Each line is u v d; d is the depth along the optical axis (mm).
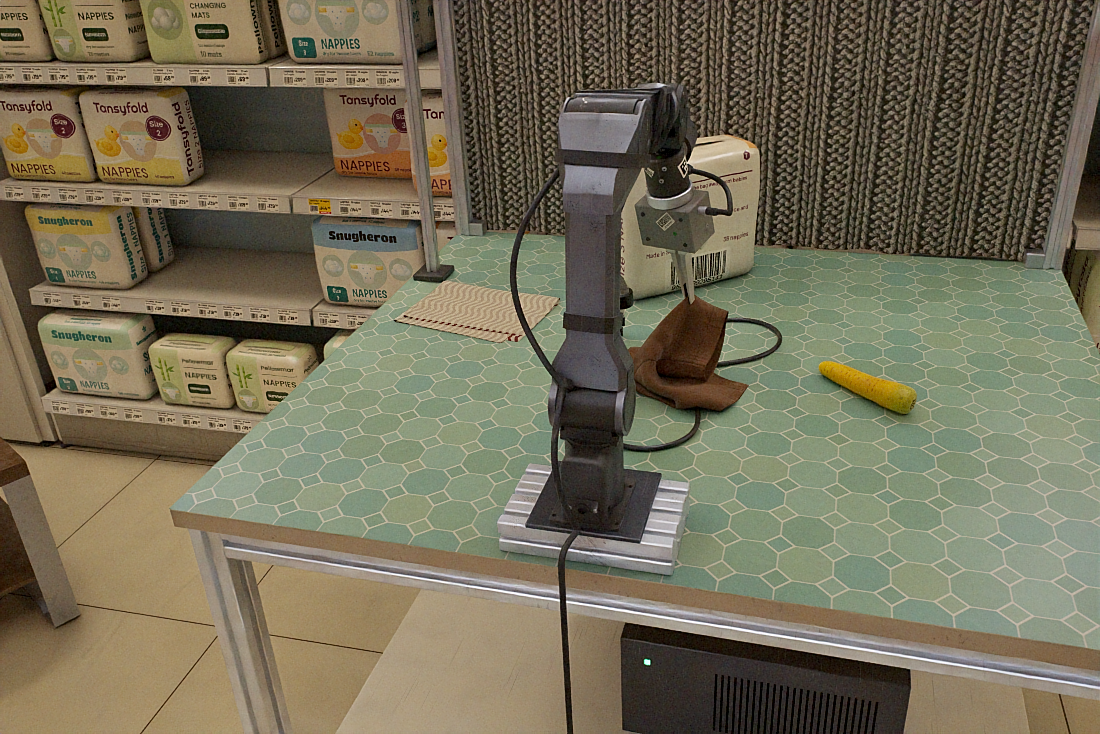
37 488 2765
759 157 1635
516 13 1796
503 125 1905
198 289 2719
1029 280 1666
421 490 1185
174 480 2770
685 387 1335
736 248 1681
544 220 1973
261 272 2815
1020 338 1475
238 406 2712
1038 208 1694
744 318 1564
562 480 1013
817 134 1748
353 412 1363
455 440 1285
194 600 2308
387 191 2413
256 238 2969
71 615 2252
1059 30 1562
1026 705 1923
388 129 2426
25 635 2228
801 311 1595
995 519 1087
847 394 1348
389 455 1259
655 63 1770
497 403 1368
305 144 2777
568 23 1769
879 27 1640
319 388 1430
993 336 1485
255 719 1359
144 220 2762
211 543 1197
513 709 1669
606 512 1020
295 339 3112
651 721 1590
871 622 965
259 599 1287
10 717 2011
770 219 1841
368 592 2306
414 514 1142
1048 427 1251
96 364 2764
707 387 1355
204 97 2788
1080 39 1558
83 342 2737
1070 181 1633
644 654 1525
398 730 1640
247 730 1359
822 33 1668
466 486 1189
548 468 1144
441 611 1896
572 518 995
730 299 1650
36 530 2131
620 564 1036
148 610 2284
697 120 1793
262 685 1314
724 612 1024
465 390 1405
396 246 2428
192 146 2513
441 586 1122
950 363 1414
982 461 1189
